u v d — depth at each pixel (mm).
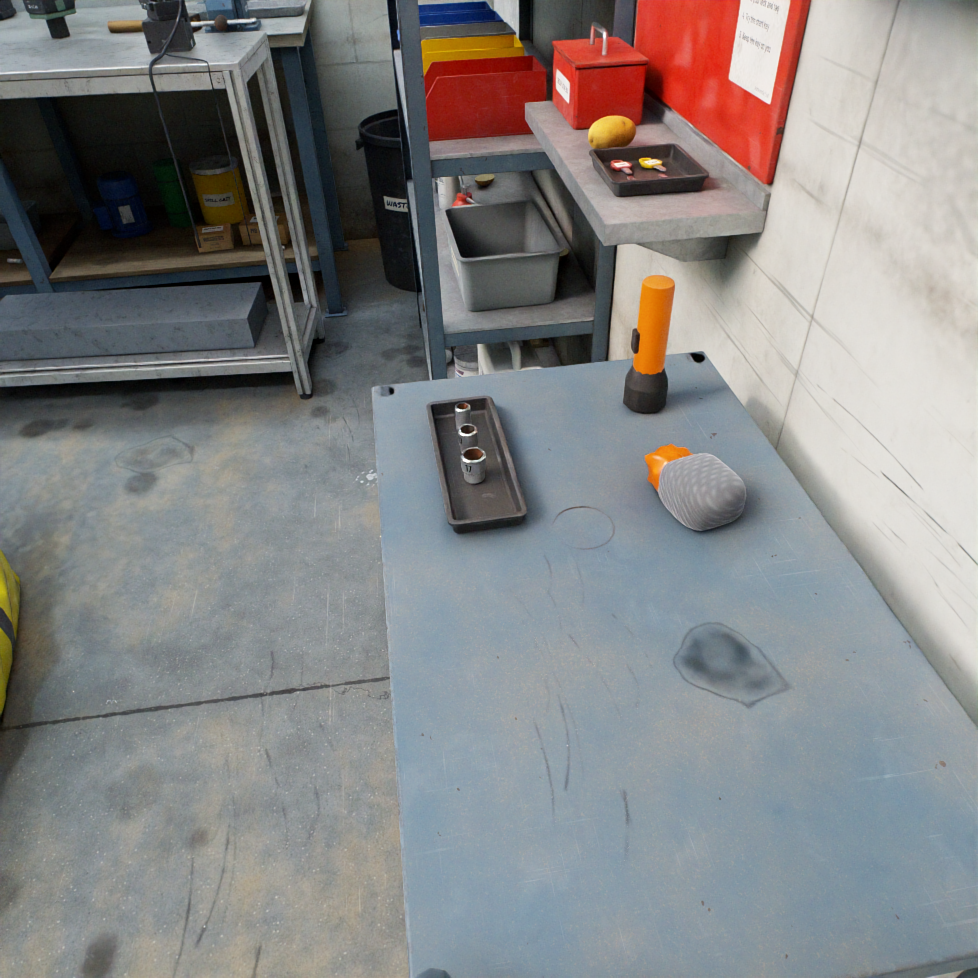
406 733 555
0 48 1946
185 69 1737
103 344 2258
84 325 2221
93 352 2273
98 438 2219
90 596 1746
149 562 1824
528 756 539
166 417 2291
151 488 2037
